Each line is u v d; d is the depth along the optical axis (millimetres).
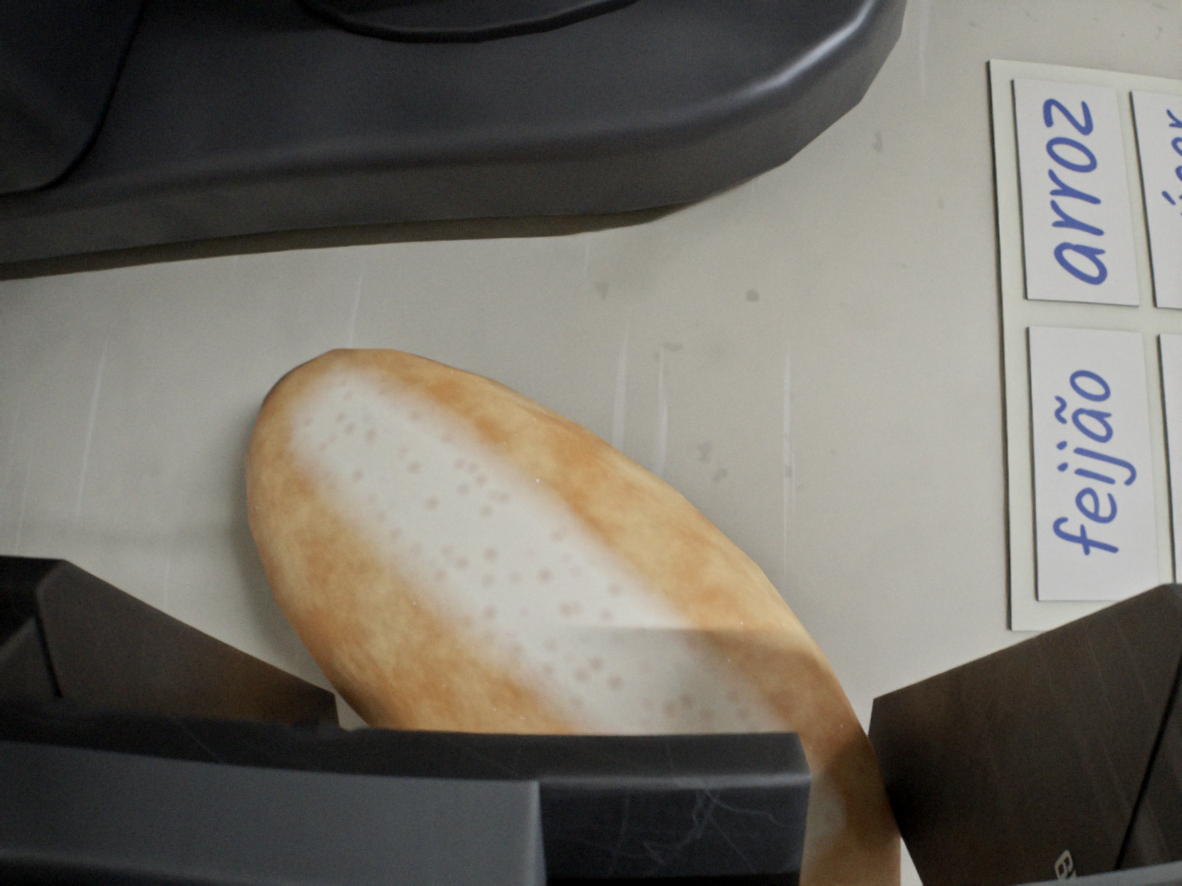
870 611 180
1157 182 204
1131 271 199
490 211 179
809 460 186
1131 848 82
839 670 177
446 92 159
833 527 183
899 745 146
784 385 189
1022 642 106
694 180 177
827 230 197
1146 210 203
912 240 198
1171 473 189
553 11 160
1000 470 189
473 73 161
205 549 172
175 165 153
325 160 157
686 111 162
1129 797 82
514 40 163
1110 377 193
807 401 189
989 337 195
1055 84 208
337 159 157
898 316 194
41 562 54
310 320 184
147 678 70
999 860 108
